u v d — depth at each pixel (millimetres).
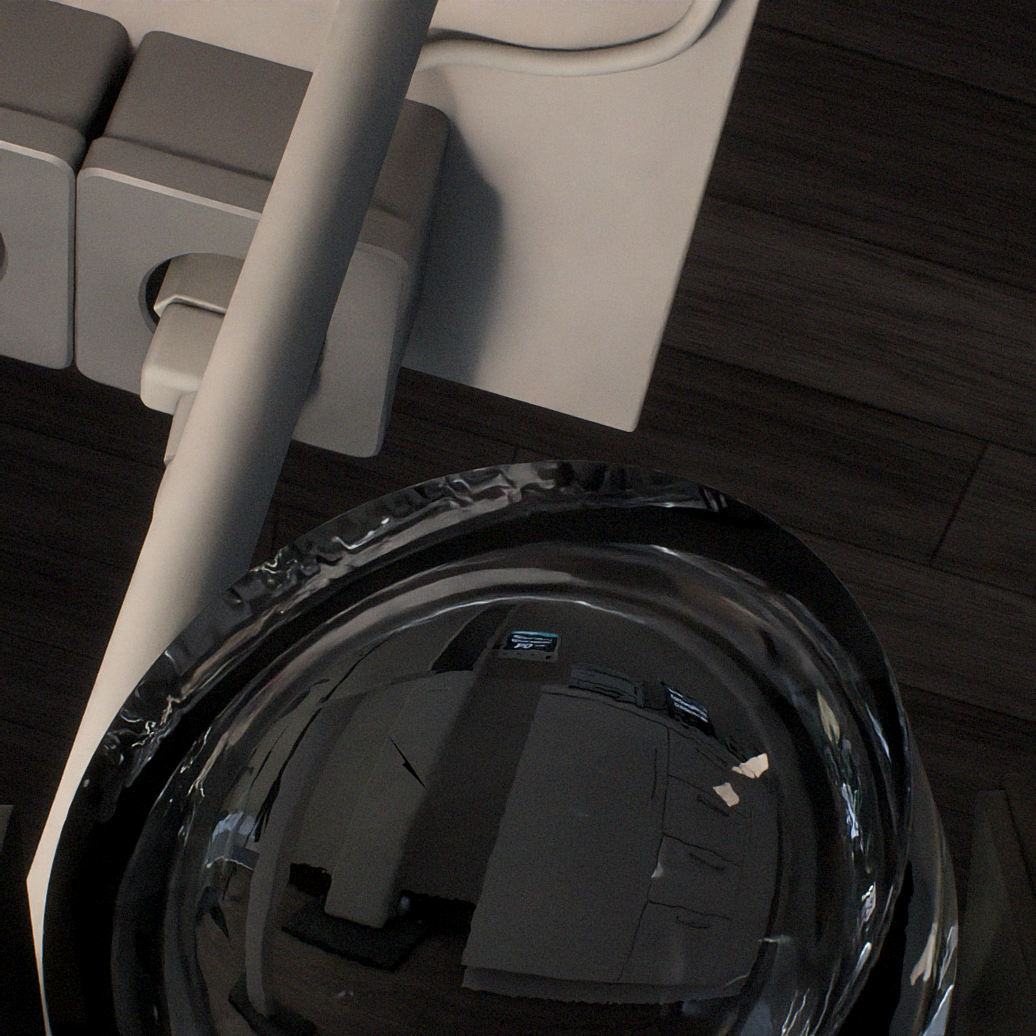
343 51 401
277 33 569
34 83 565
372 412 596
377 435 602
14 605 2317
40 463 2135
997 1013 220
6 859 225
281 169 393
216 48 576
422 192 566
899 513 1924
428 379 1932
